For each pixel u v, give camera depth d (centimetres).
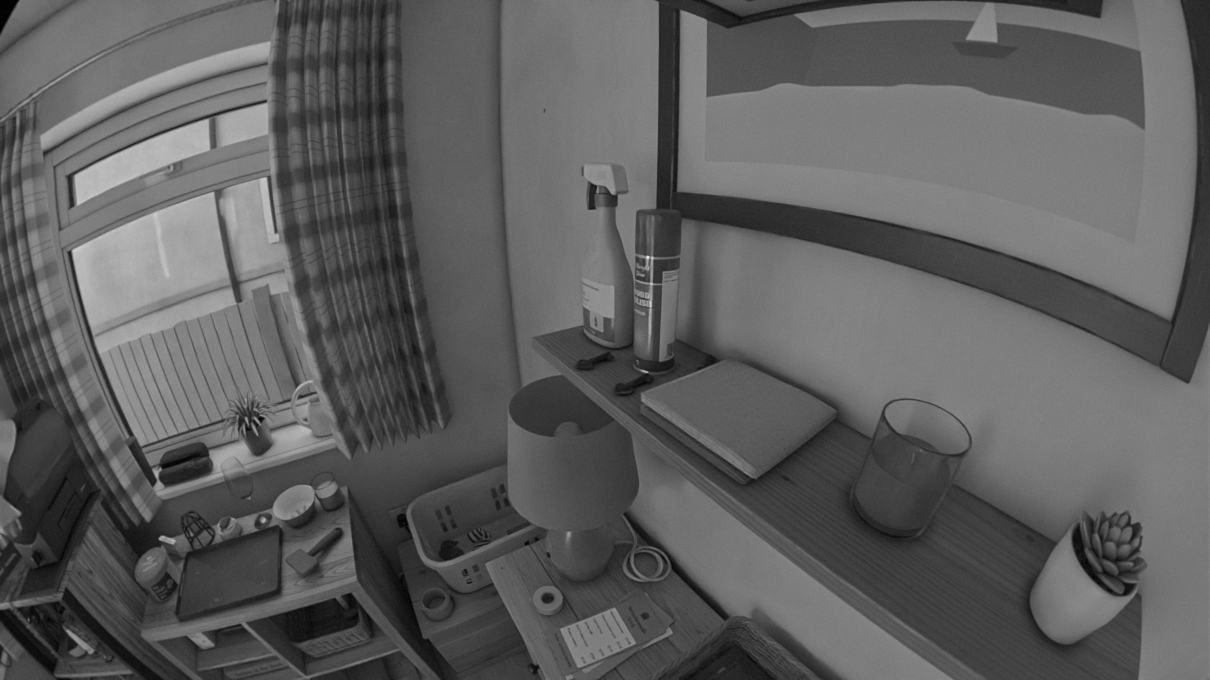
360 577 77.0
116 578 36.0
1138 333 12.6
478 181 106.3
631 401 45.5
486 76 94.0
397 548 132.5
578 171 73.7
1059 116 14.2
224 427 85.0
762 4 29.4
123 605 34.2
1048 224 18.1
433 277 109.4
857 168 30.9
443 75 87.1
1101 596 10.0
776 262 43.5
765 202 40.0
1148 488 12.4
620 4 49.8
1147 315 11.7
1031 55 13.8
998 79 17.2
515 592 72.0
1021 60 14.8
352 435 104.8
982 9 15.2
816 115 32.3
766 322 47.0
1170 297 9.9
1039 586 16.0
